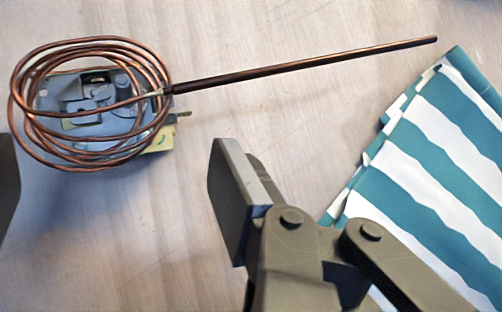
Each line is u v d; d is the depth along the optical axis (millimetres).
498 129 207
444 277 189
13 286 139
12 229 141
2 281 138
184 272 158
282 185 178
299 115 186
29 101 107
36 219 144
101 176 154
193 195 164
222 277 162
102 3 165
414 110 198
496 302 192
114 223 153
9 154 87
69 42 102
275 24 190
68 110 131
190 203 163
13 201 90
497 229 200
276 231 71
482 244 190
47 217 146
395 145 191
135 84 131
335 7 204
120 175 156
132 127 130
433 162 196
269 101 183
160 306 153
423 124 198
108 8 166
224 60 179
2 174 82
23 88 102
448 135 201
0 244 80
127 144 139
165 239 158
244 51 183
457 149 202
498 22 241
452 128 202
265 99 182
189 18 177
